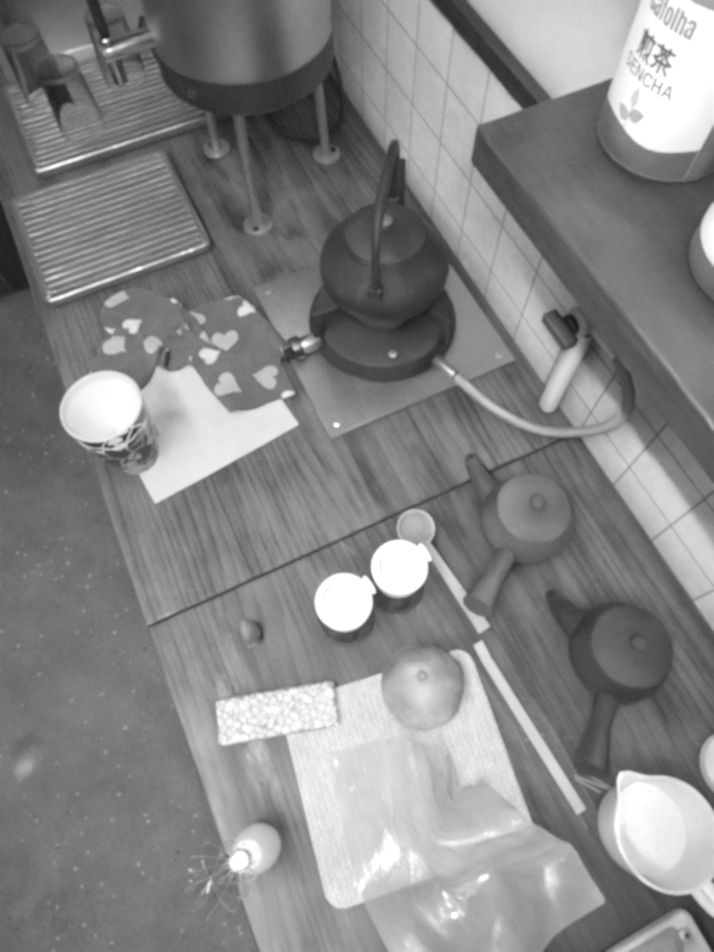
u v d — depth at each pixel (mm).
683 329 338
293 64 723
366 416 793
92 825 1380
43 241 909
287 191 946
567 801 628
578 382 738
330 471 769
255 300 869
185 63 713
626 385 616
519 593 709
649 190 377
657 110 344
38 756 1435
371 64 898
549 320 626
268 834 577
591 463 770
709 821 573
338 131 994
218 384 799
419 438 785
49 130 975
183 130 989
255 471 770
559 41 564
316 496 756
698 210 370
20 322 1899
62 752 1437
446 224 884
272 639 692
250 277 884
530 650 685
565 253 368
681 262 356
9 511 1665
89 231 916
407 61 802
